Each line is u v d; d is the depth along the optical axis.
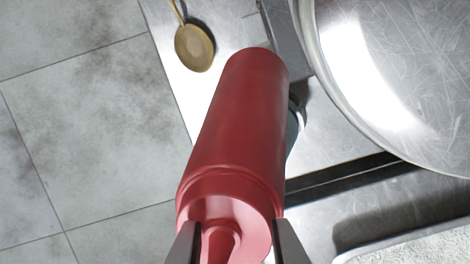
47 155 1.666
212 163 0.220
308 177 0.764
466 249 0.689
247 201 0.204
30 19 1.563
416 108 0.412
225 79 0.318
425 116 0.413
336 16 0.404
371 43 0.401
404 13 0.391
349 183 0.710
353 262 0.690
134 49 1.570
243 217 0.206
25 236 1.739
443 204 0.691
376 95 0.415
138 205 1.693
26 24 1.567
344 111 0.443
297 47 0.542
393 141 0.430
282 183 0.233
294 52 0.544
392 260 0.689
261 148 0.236
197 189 0.213
